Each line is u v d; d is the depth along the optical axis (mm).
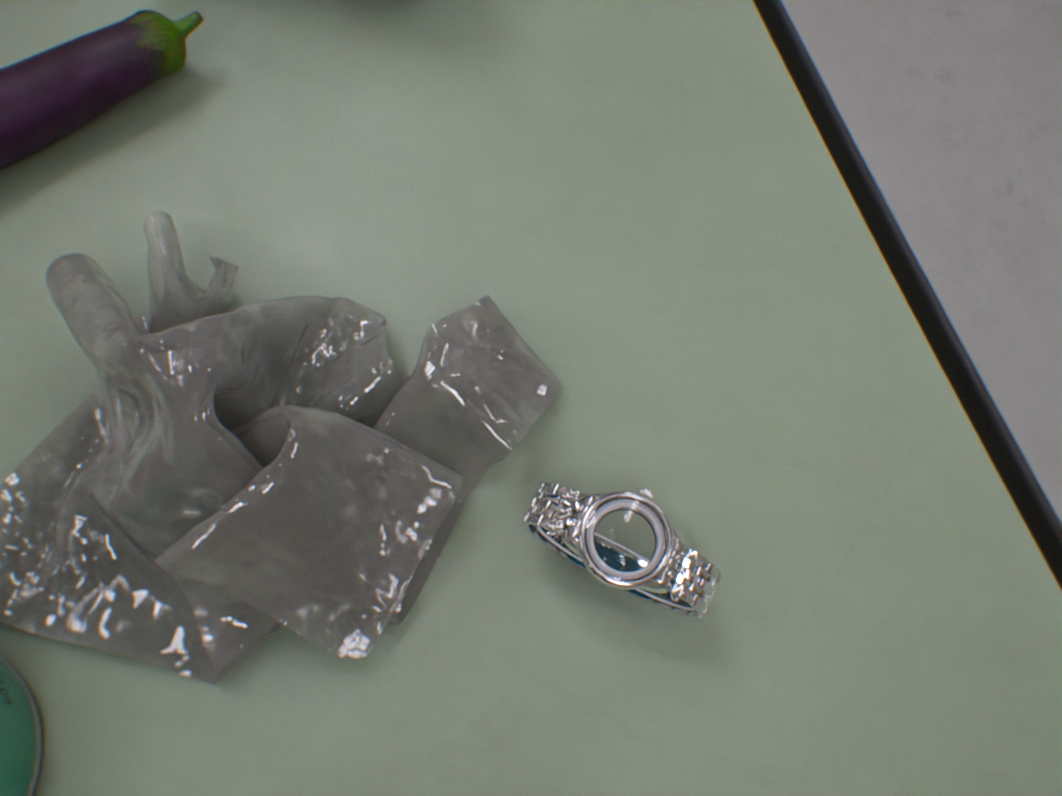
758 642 441
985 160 531
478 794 418
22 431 468
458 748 423
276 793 416
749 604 447
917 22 561
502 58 548
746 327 495
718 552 455
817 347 492
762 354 490
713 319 496
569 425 475
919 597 450
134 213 510
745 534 458
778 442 474
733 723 429
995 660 441
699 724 429
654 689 433
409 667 434
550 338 490
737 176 525
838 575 452
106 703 427
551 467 467
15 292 493
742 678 436
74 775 418
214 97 535
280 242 506
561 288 500
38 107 490
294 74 542
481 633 440
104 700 428
